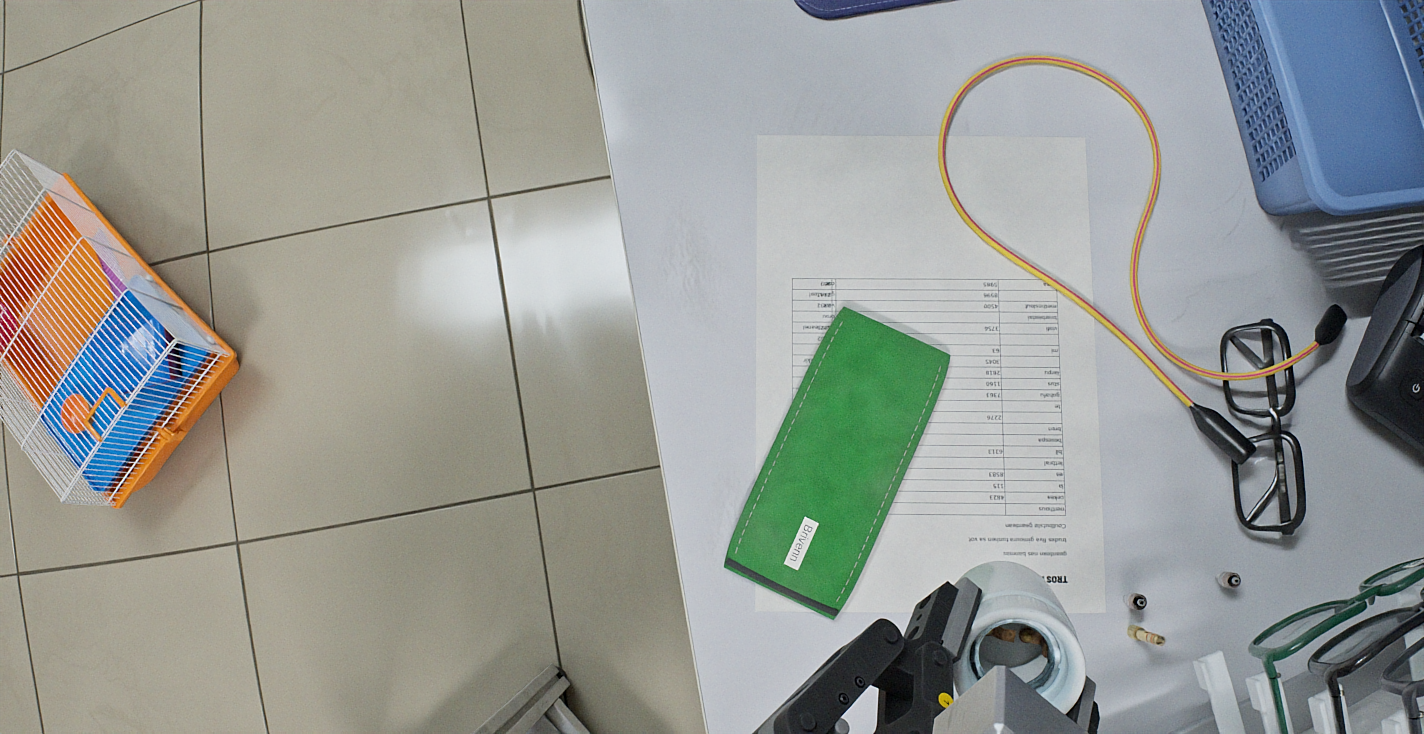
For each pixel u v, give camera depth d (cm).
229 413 142.1
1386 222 59.8
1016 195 59.9
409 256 145.5
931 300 59.0
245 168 147.4
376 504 140.3
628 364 143.2
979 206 59.8
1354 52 61.3
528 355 143.4
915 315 58.8
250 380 142.8
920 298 59.0
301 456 141.2
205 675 136.6
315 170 147.4
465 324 144.0
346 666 137.1
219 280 145.0
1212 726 53.4
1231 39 58.1
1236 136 60.5
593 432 141.8
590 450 141.4
